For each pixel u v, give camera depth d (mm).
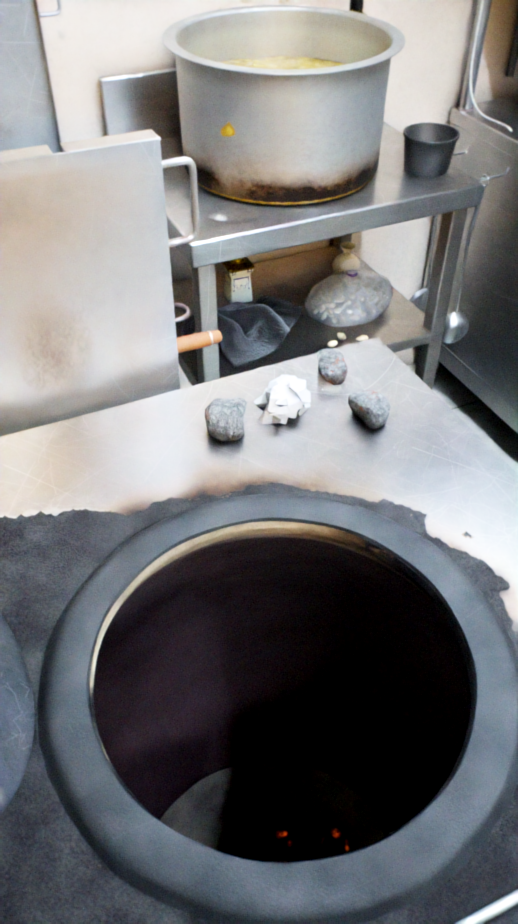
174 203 1539
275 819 1244
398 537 862
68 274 939
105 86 1666
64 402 1051
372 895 595
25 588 819
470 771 666
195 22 1595
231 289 1916
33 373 1003
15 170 840
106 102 1686
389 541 858
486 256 2117
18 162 836
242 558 1018
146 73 1687
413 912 595
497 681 730
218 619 1190
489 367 2240
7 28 1516
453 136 1644
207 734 1305
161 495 923
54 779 666
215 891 596
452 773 671
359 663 1232
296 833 1233
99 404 1078
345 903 591
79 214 899
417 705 1192
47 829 638
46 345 986
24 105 1610
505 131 1943
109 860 619
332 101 1410
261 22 1679
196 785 1297
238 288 1919
